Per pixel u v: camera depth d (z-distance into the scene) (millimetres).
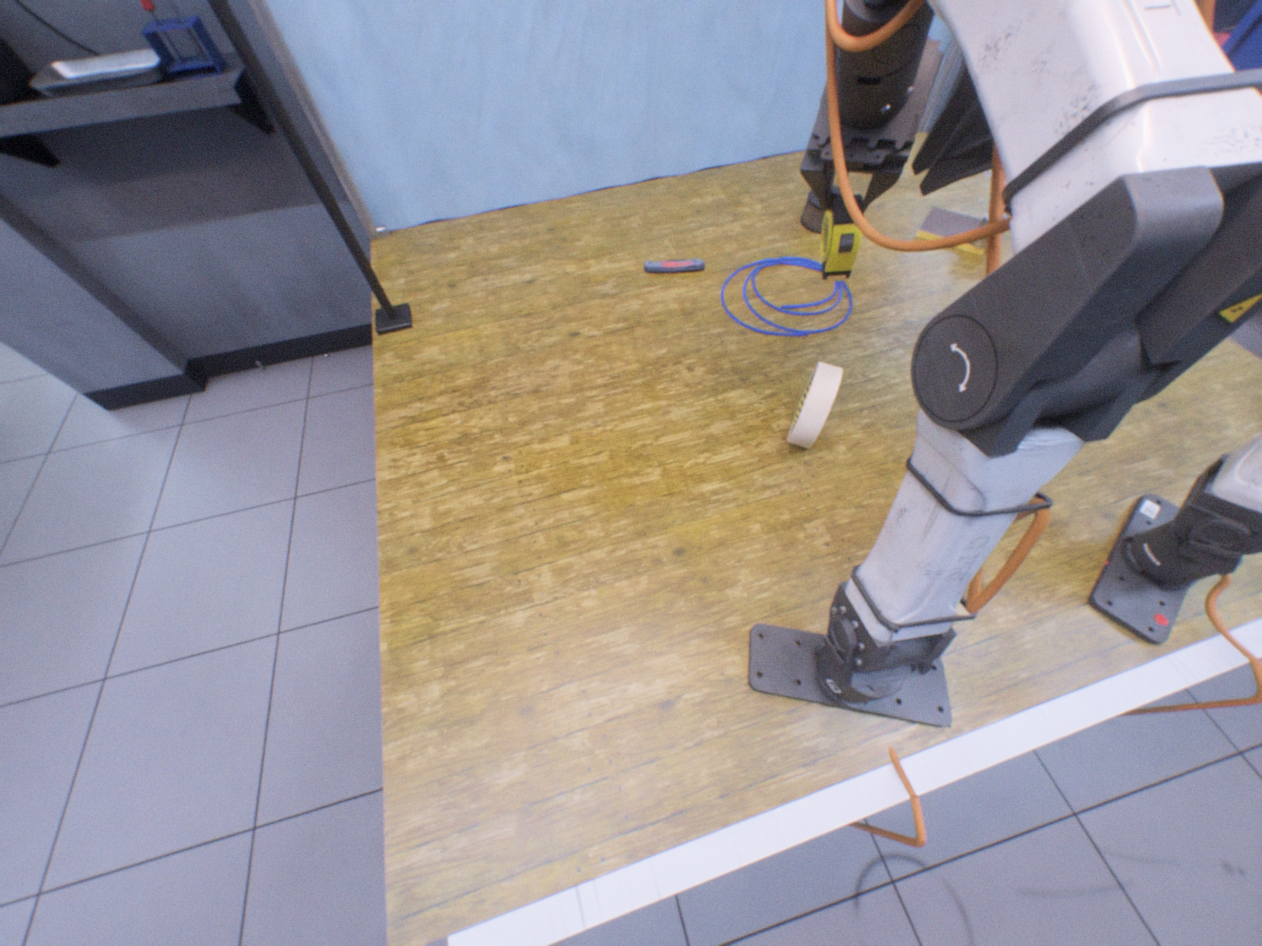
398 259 924
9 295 1364
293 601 1338
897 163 387
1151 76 168
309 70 752
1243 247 173
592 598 548
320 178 617
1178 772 1055
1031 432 249
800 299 819
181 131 1225
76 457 1643
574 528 598
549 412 702
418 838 434
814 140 398
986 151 384
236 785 1103
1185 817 1013
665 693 492
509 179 971
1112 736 1097
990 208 287
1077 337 185
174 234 1410
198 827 1062
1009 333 202
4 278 1327
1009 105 209
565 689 497
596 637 525
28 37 1033
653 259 895
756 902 963
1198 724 1103
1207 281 184
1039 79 195
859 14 288
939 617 349
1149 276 165
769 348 758
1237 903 938
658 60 880
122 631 1308
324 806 1077
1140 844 991
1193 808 1020
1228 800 1026
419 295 861
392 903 410
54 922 984
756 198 998
